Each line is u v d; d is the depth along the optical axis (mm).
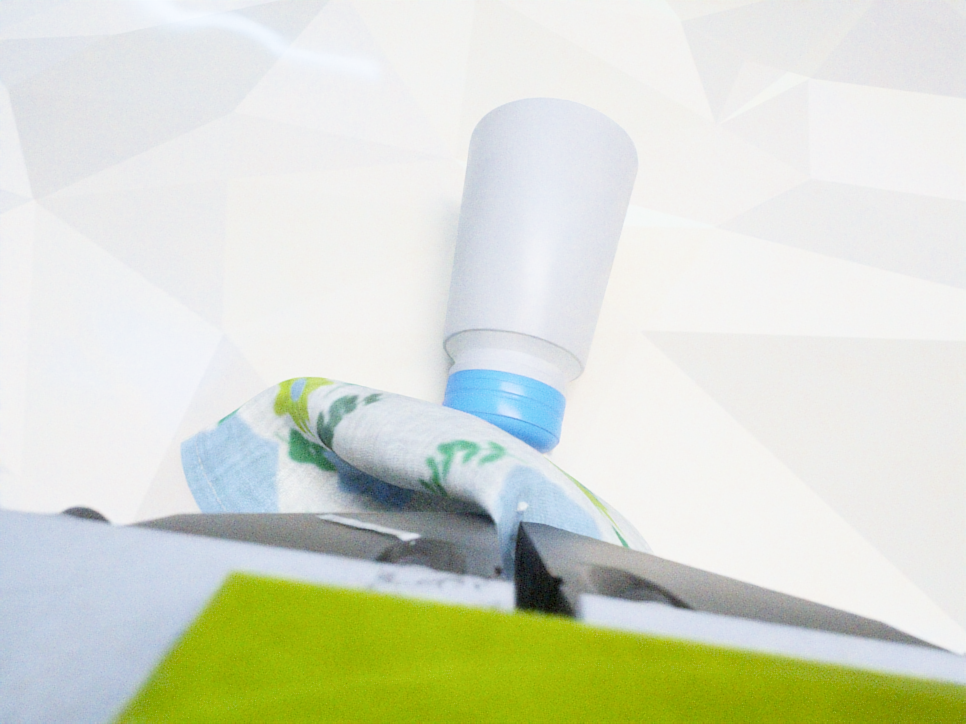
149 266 267
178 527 57
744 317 260
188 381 240
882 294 267
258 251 272
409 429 143
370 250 274
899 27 360
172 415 233
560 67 338
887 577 209
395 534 72
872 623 61
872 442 233
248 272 266
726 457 229
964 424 237
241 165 297
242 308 257
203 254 271
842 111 324
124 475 222
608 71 337
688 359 249
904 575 210
